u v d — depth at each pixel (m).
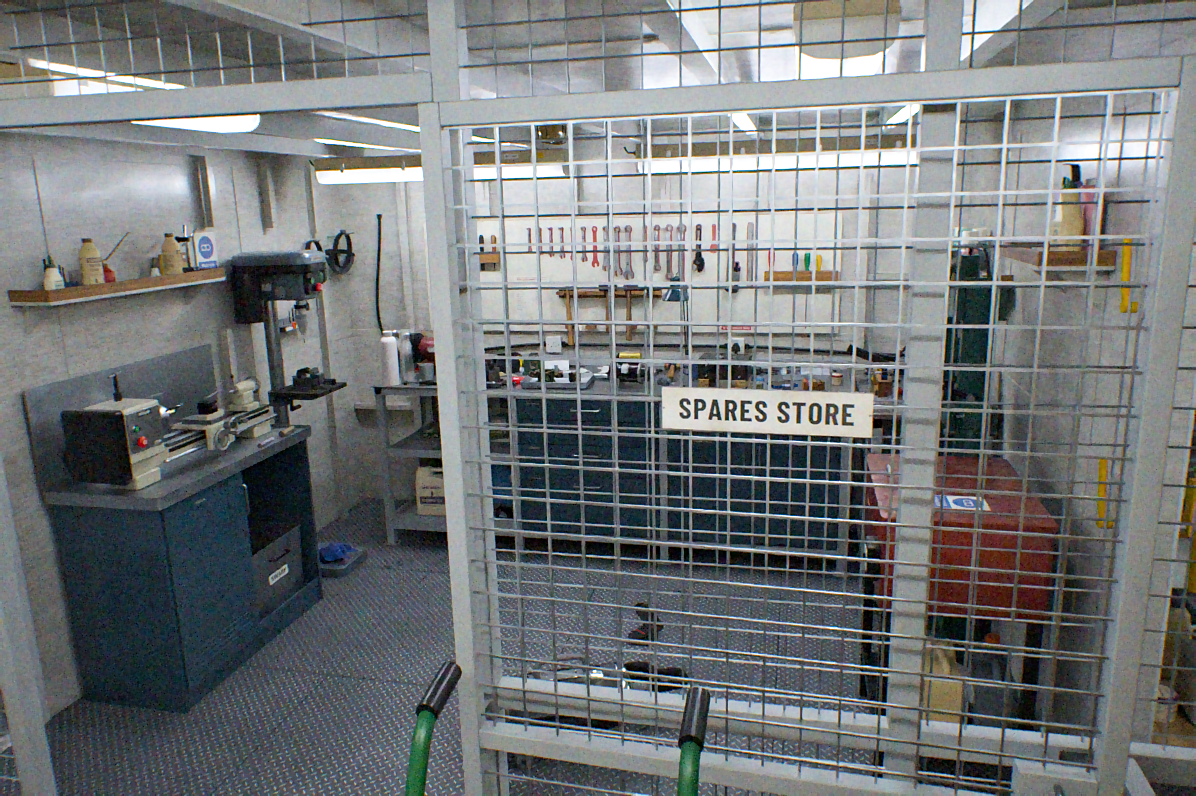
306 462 3.854
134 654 3.118
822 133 4.310
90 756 2.892
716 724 1.281
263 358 4.303
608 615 3.775
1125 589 0.997
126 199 3.407
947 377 3.332
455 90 1.154
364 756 2.853
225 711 3.130
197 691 3.188
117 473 2.935
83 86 1.663
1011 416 3.296
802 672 1.144
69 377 3.157
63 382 3.097
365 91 1.183
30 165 2.979
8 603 1.565
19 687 1.591
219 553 3.264
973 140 4.162
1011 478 1.118
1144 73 0.881
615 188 4.606
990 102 3.189
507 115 1.071
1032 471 2.987
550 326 4.837
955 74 0.928
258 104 1.223
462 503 1.211
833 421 1.054
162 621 3.054
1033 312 3.025
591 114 1.042
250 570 3.453
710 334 4.661
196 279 3.566
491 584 1.323
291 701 3.182
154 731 3.021
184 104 1.249
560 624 3.705
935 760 2.753
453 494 1.212
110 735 3.005
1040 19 1.230
